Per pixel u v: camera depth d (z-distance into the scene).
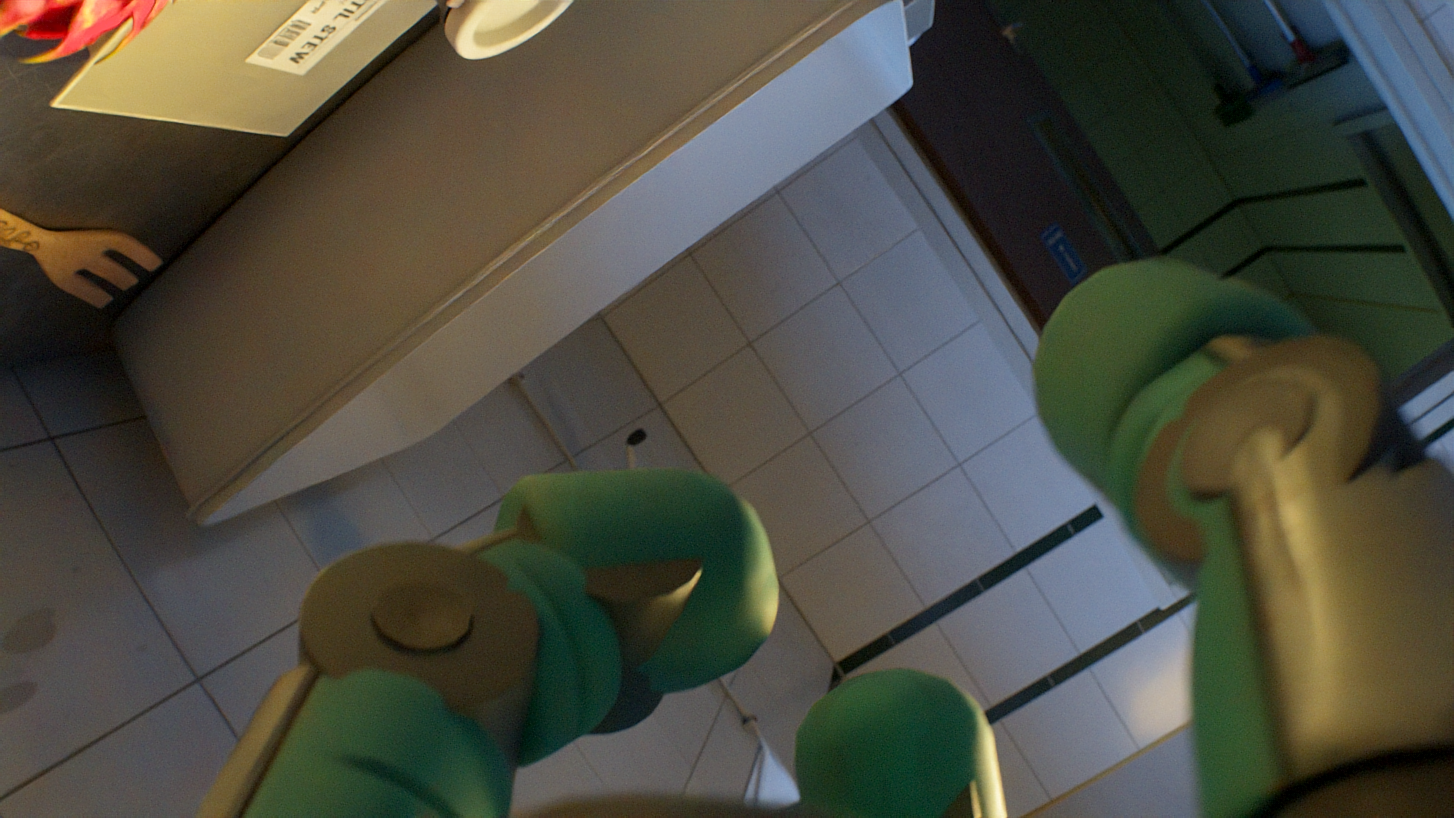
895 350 1.984
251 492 0.808
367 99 0.659
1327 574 0.065
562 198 0.635
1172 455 0.087
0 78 0.410
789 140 0.985
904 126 2.004
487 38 0.482
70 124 0.480
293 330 0.684
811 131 0.980
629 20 0.616
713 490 0.125
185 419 0.711
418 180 0.655
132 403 0.796
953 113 2.187
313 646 0.092
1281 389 0.080
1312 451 0.073
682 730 1.332
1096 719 2.008
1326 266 3.761
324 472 0.911
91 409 0.751
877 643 2.064
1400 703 0.055
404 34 0.635
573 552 0.112
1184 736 1.990
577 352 1.833
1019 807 2.059
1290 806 0.057
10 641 0.577
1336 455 0.072
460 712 0.091
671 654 0.118
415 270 0.660
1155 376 0.098
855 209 1.963
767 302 2.014
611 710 0.118
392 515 1.047
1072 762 2.028
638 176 0.623
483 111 0.641
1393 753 0.055
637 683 0.118
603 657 0.108
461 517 1.166
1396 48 1.741
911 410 1.994
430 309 0.660
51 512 0.663
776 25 0.597
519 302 1.055
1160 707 1.983
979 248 1.929
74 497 0.689
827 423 2.024
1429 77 1.736
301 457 0.891
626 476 0.124
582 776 1.067
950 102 2.202
